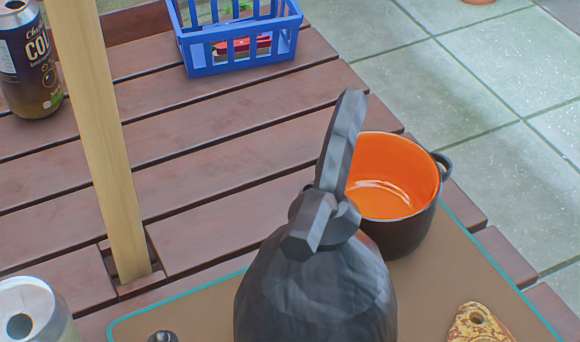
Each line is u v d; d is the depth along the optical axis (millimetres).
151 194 750
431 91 1980
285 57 904
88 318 645
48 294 493
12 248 701
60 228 718
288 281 502
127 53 922
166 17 1030
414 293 658
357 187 741
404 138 698
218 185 759
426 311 644
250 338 542
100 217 728
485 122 1890
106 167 573
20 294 491
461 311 619
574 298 1503
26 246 703
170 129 820
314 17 2234
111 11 997
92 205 740
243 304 550
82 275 678
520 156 1800
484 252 690
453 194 748
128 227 633
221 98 858
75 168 777
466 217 726
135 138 810
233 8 936
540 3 2278
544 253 1586
